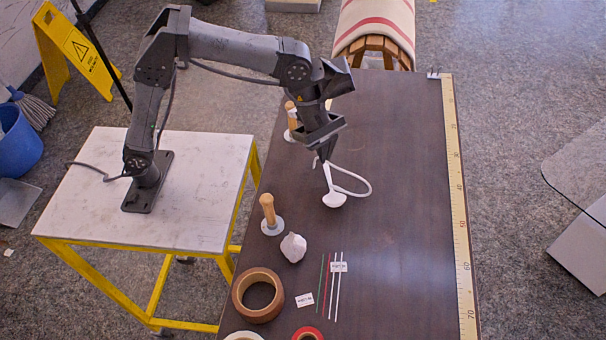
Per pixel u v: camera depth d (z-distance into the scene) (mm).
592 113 2217
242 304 802
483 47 2635
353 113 1118
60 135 2355
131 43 2902
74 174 1012
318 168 1005
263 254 868
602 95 2299
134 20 3095
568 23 2749
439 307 776
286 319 779
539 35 2682
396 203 928
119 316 1666
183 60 694
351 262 845
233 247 1611
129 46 2880
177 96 2508
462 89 2397
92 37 1673
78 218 928
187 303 1684
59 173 2172
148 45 654
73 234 902
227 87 2533
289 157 1033
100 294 1730
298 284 822
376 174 983
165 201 944
